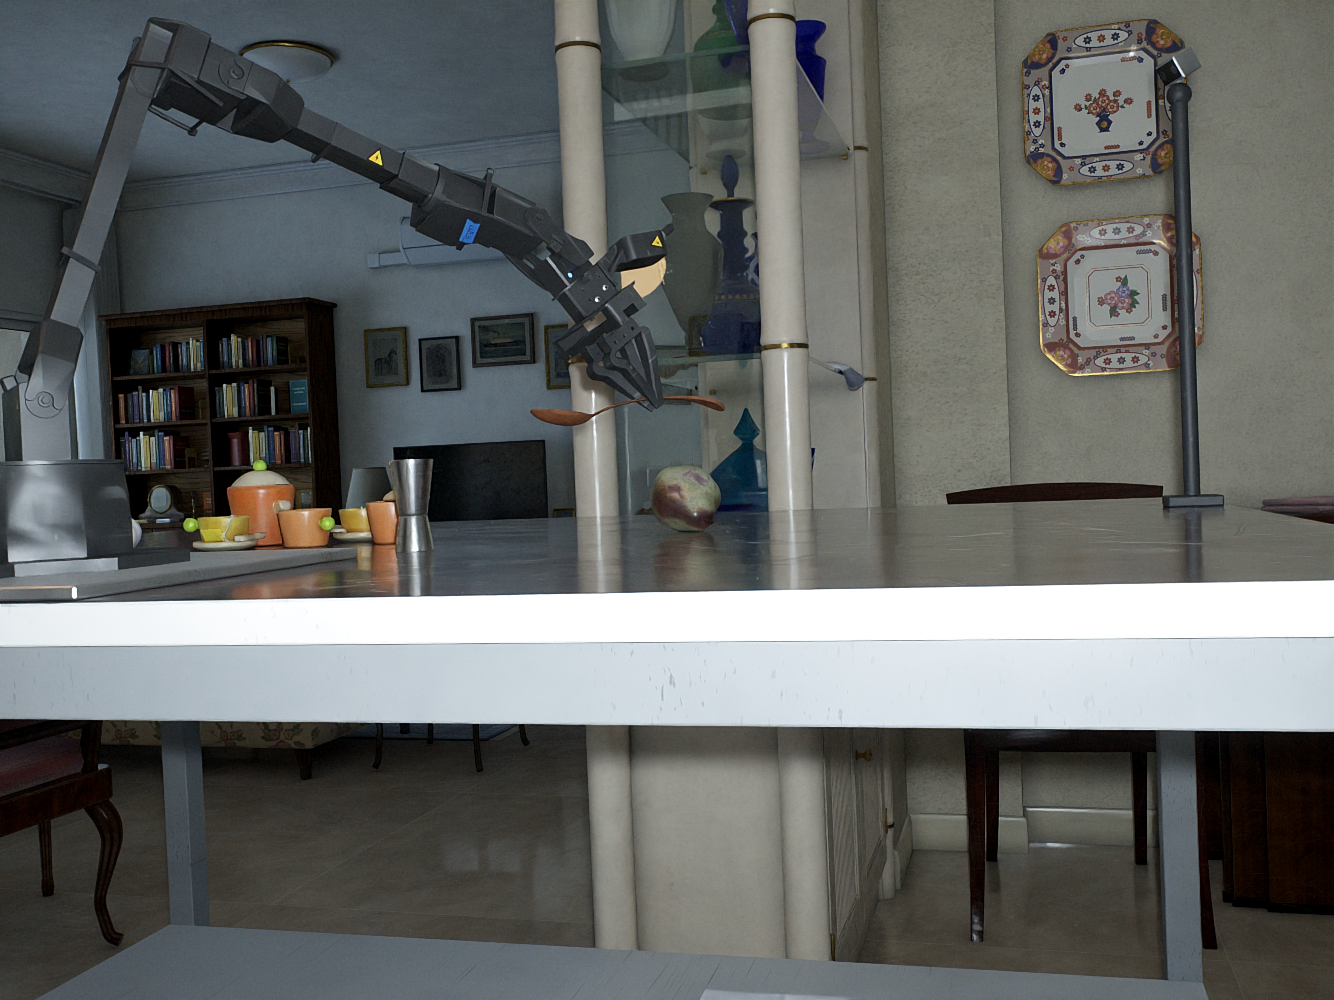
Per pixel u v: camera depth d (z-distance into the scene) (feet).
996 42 10.452
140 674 2.497
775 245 6.482
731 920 6.840
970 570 2.370
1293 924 8.482
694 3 9.453
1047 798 10.531
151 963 6.539
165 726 7.098
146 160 25.266
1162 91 10.062
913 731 10.486
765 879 6.782
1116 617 2.006
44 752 8.612
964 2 10.195
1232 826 8.844
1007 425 10.207
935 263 10.320
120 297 27.436
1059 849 10.320
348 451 26.061
